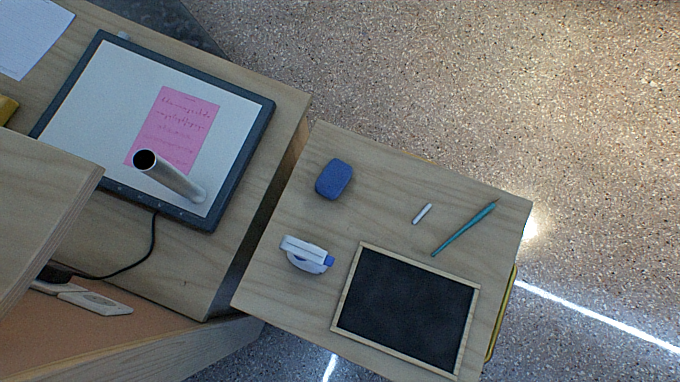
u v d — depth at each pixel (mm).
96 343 544
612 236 1681
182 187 805
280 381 1563
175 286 914
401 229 868
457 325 816
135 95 986
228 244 935
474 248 857
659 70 1843
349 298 830
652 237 1679
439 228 868
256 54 1893
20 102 1020
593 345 1587
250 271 851
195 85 991
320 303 834
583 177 1739
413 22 1923
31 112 1014
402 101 1831
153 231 938
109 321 654
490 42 1893
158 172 705
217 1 1958
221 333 1002
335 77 1862
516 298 1626
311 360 1579
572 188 1728
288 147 1002
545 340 1590
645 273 1647
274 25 1927
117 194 965
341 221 873
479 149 1773
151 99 983
